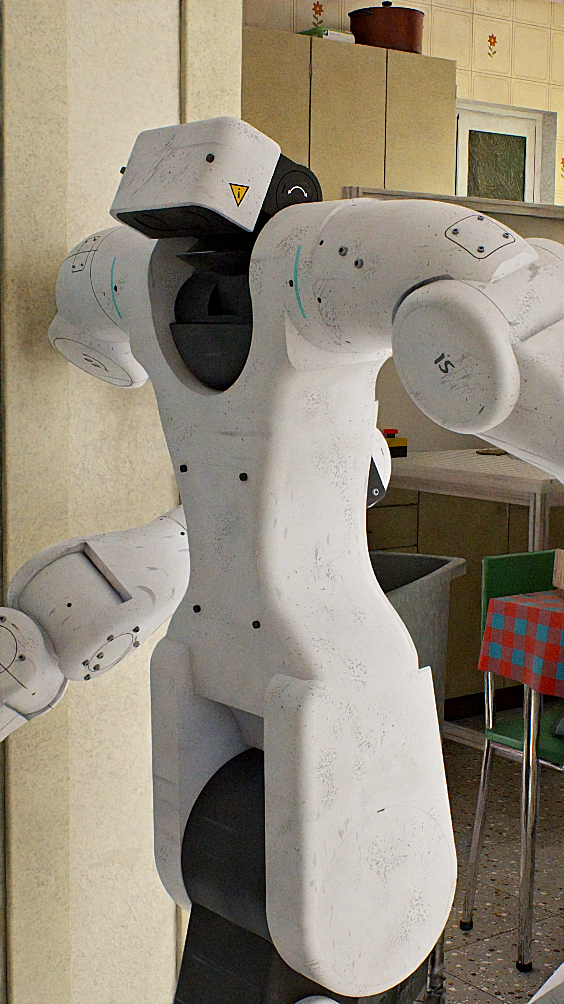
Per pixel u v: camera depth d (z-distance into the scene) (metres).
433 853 1.102
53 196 1.318
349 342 0.962
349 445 1.052
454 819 3.850
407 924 1.092
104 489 1.393
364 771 1.049
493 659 2.864
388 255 0.891
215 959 1.120
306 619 1.042
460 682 4.740
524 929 2.924
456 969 2.938
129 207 1.025
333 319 0.944
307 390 1.007
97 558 1.230
